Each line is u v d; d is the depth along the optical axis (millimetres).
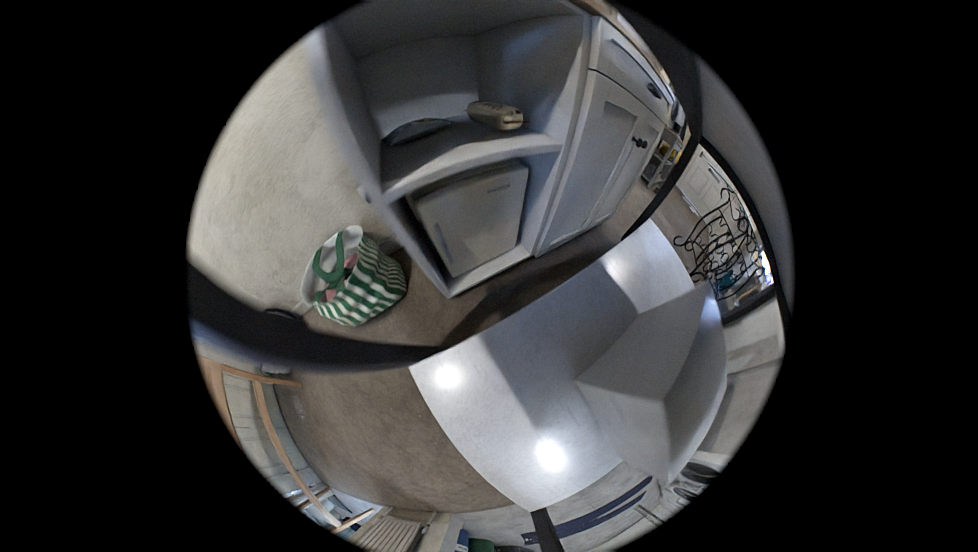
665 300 393
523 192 396
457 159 210
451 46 117
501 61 161
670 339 162
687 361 91
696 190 970
